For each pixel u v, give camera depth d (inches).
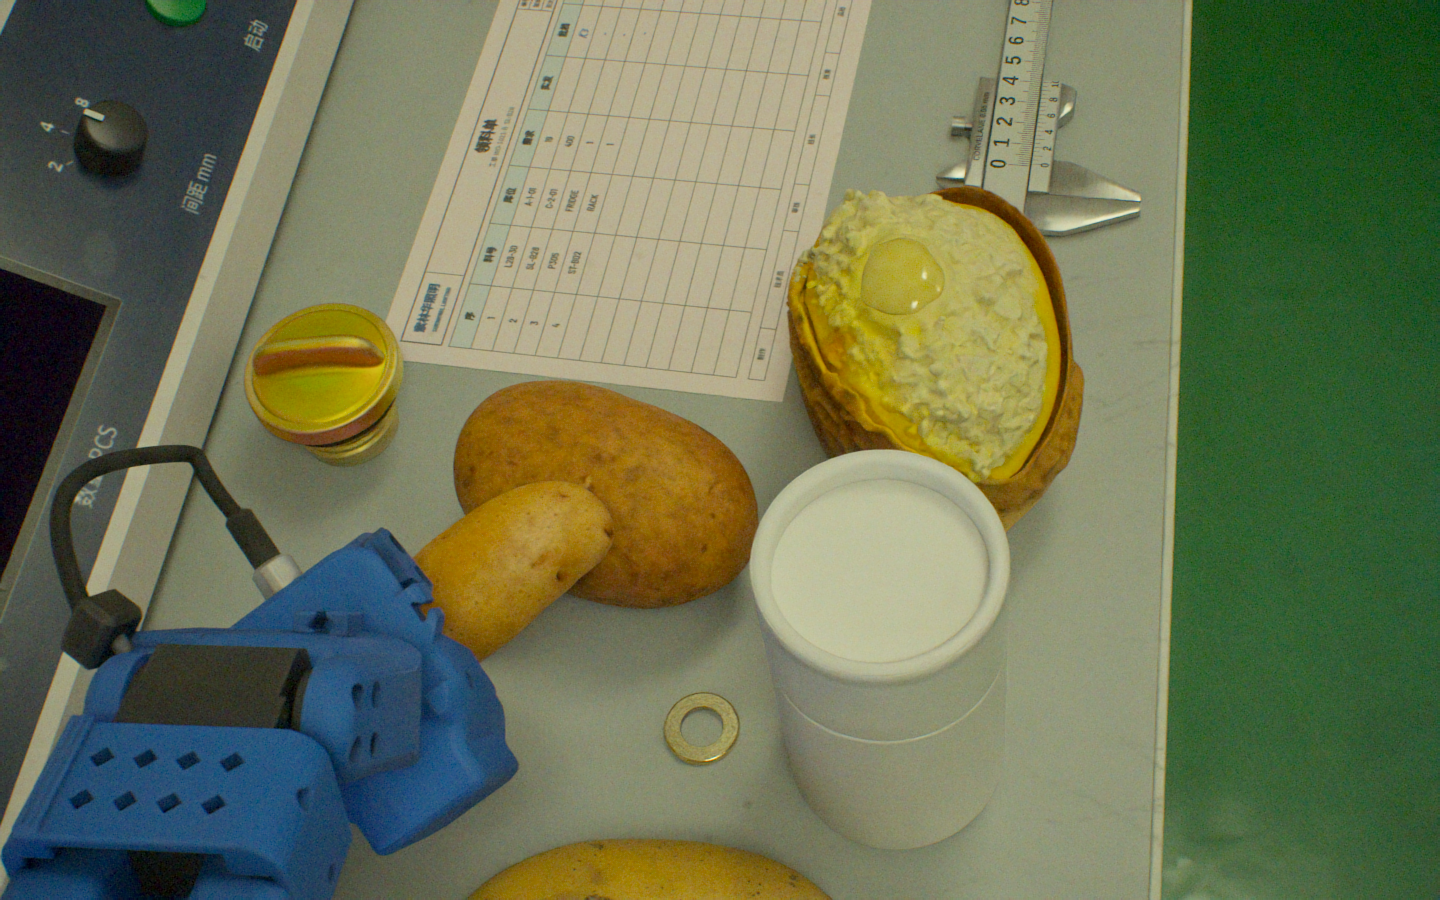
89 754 13.60
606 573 22.38
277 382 24.53
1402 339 59.60
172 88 26.44
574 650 23.83
